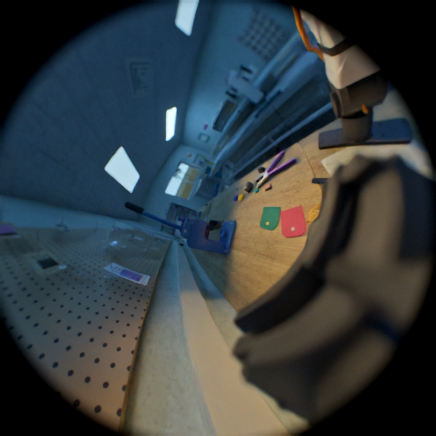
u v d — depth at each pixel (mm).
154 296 185
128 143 799
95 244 192
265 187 260
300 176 139
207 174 3284
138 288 162
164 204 2928
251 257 254
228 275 321
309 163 107
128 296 113
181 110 1409
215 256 480
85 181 358
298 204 146
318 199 94
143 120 708
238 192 454
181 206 3080
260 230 256
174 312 153
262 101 377
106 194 854
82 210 417
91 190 506
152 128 1092
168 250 798
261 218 262
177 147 3199
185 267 459
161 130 1439
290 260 134
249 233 301
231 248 373
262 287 169
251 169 1666
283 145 815
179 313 155
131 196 1758
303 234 122
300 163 134
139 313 87
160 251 601
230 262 344
